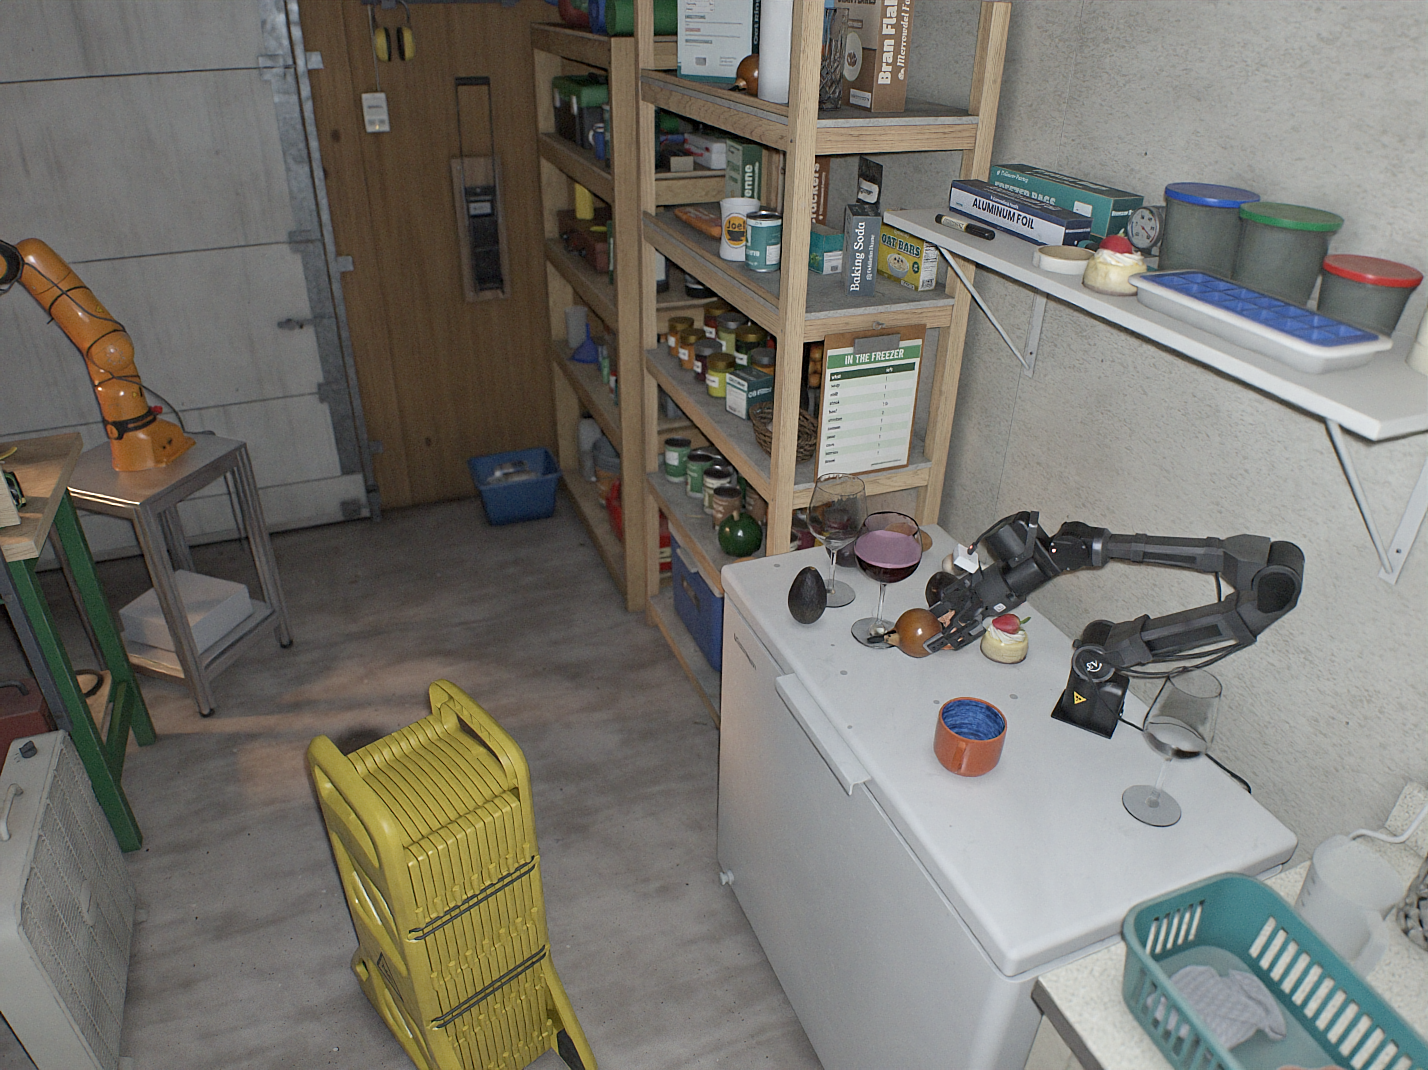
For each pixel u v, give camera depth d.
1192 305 1.098
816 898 1.706
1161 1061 0.958
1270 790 1.444
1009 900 1.196
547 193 3.334
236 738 2.637
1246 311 1.067
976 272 1.911
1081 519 1.751
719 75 2.146
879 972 1.503
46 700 1.944
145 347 3.116
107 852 1.999
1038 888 1.212
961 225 1.510
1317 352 0.965
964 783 1.373
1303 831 1.397
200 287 3.094
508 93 3.206
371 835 1.385
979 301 1.690
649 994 1.996
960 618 1.490
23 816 1.675
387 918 1.564
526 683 2.872
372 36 2.970
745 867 2.072
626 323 2.701
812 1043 1.861
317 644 3.016
